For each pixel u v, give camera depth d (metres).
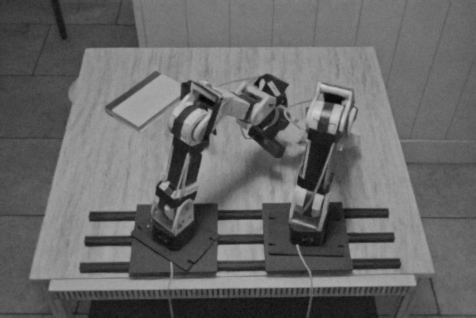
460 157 2.683
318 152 1.297
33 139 2.787
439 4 2.116
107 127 1.747
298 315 1.951
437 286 2.295
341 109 1.233
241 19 2.161
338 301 1.986
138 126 1.711
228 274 1.425
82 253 1.459
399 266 1.435
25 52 3.215
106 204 1.559
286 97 1.772
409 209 1.560
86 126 1.749
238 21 2.167
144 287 1.402
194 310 1.958
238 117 1.339
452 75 2.353
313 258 1.425
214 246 1.445
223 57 1.969
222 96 1.234
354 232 1.484
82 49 3.238
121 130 1.740
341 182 1.618
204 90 1.245
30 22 3.396
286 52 1.991
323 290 1.430
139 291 1.408
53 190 1.588
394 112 2.498
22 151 2.736
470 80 2.372
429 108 2.482
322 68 1.937
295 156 1.680
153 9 2.129
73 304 2.227
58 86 3.036
